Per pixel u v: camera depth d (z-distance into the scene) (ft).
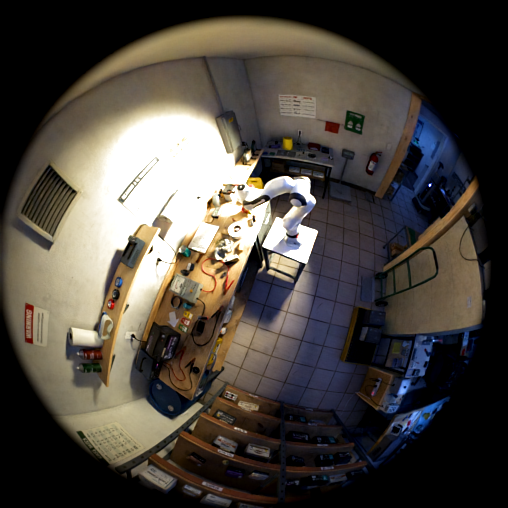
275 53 1.695
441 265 1.846
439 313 1.565
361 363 4.077
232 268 4.006
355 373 4.200
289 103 4.556
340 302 5.633
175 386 2.977
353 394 3.760
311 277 6.339
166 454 1.230
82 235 1.628
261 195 3.040
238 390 4.786
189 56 1.066
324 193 7.423
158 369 3.090
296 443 1.847
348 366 4.445
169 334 3.094
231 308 5.941
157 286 3.862
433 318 1.771
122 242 2.547
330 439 2.026
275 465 1.048
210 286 3.934
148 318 3.681
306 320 5.701
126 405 2.437
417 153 5.475
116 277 2.422
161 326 3.377
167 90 1.651
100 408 1.480
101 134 1.158
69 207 1.171
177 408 3.084
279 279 6.612
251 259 7.243
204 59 1.454
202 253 4.365
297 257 4.431
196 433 2.298
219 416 3.132
